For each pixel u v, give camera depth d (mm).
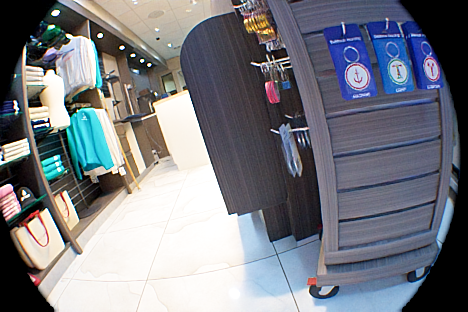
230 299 636
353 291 475
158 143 4106
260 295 620
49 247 876
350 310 409
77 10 1462
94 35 2294
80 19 1668
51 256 861
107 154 1811
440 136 244
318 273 437
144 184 2588
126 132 2889
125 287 779
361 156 342
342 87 262
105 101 2083
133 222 1525
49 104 1327
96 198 2105
